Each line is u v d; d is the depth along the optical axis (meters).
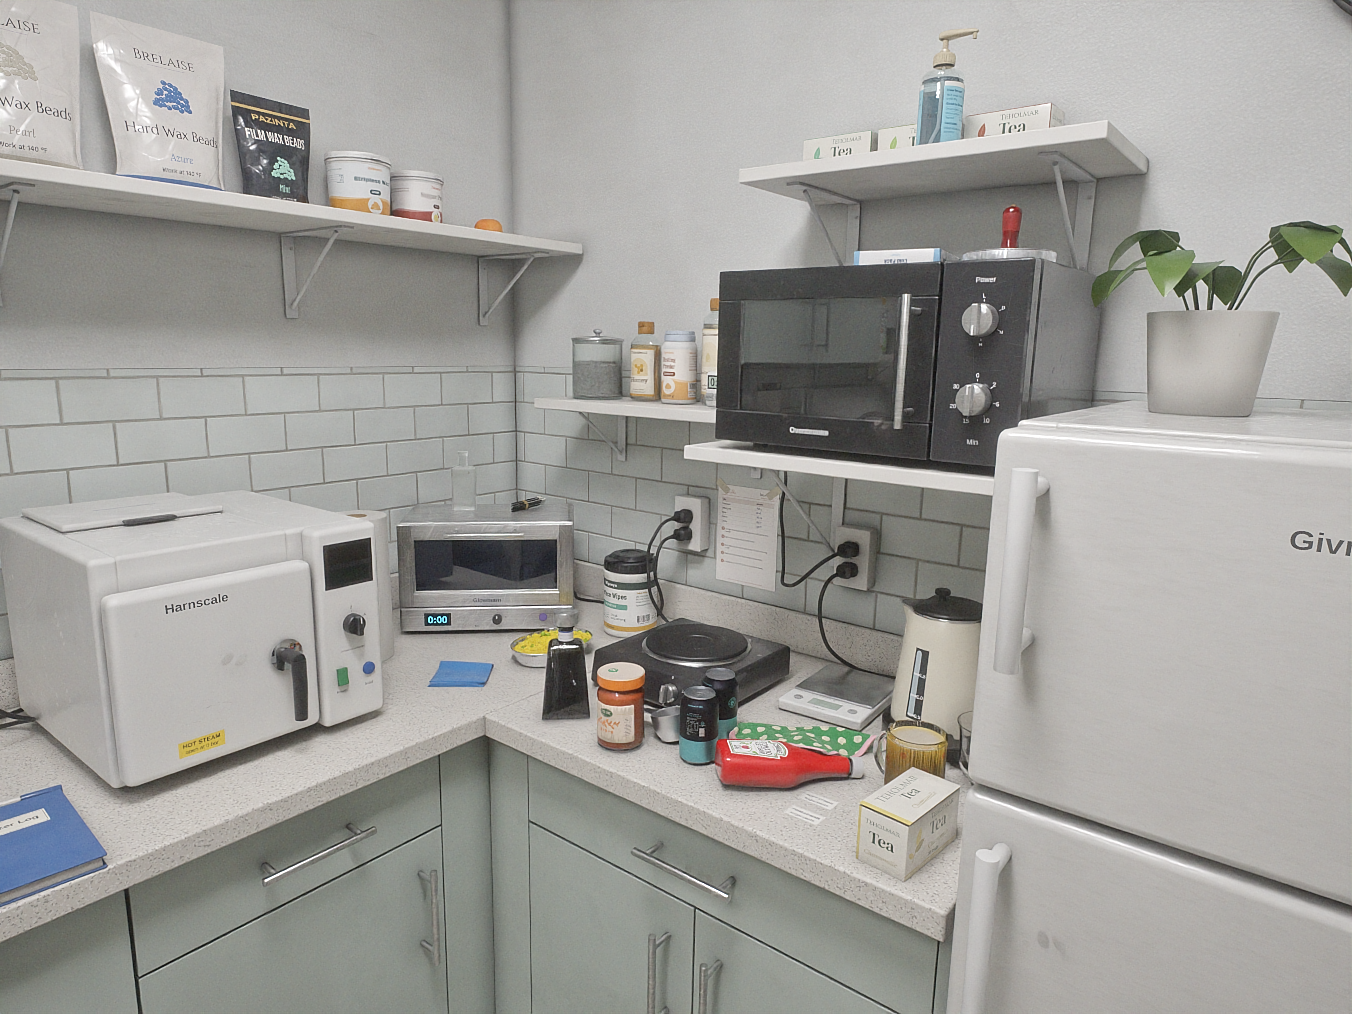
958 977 0.899
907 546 1.564
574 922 1.397
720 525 1.822
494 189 2.039
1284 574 0.673
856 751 1.292
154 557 1.119
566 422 2.072
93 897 0.977
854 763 1.212
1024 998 0.856
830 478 1.643
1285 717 0.686
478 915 1.513
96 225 1.417
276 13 1.596
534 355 2.110
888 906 0.975
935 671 1.277
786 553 1.729
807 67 1.558
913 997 1.017
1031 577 0.796
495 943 1.547
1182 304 1.245
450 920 1.463
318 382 1.758
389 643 1.646
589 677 1.573
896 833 0.984
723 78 1.671
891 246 1.505
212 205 1.325
